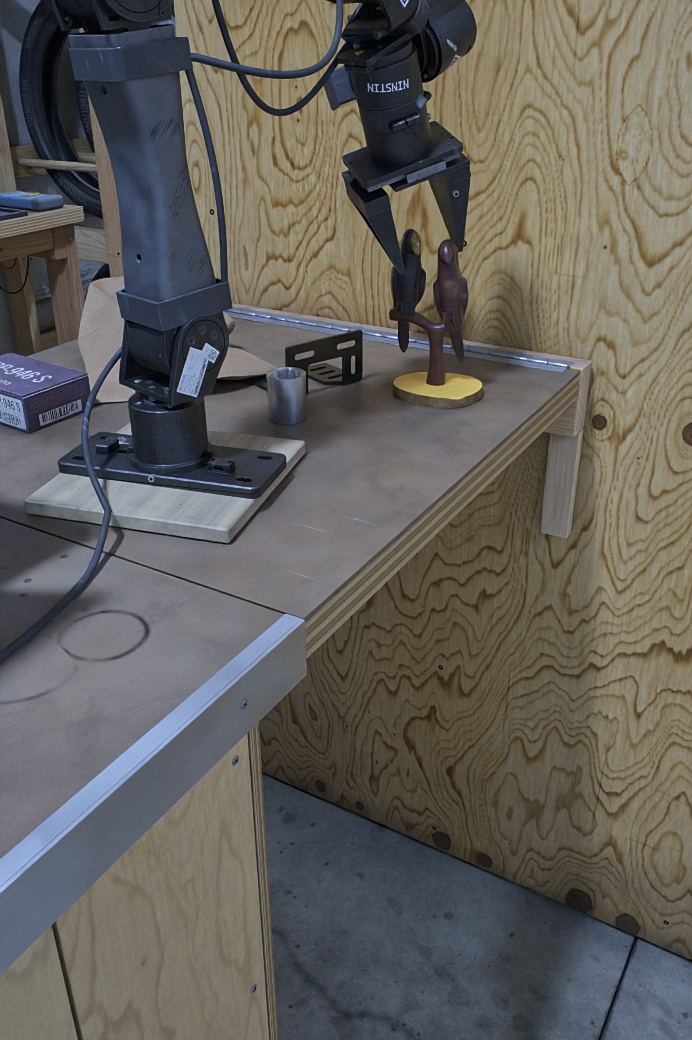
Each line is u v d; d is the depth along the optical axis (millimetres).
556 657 1327
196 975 699
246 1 1159
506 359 1112
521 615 1328
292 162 1219
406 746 1562
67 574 675
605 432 1148
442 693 1470
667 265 1030
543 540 1258
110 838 486
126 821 495
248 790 701
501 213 1102
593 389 1133
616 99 987
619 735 1326
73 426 933
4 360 996
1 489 805
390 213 892
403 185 871
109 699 547
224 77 1219
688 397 1077
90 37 624
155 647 594
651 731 1295
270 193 1255
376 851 1638
